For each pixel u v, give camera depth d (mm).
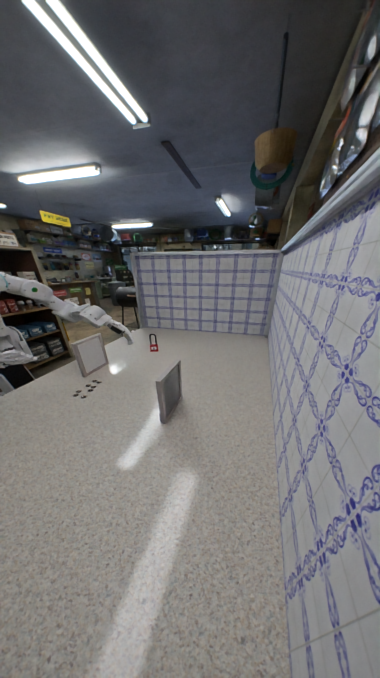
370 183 205
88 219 5492
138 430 584
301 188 2617
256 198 2403
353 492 167
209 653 246
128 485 437
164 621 268
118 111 1713
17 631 261
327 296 304
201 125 1885
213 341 1291
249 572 311
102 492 423
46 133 1990
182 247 7784
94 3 1014
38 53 1249
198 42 1191
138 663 240
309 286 426
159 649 249
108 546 341
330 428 227
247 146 2213
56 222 3844
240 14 1060
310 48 1226
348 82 831
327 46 1215
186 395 744
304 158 2460
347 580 158
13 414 650
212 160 2499
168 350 1152
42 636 258
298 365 415
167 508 395
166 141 2116
